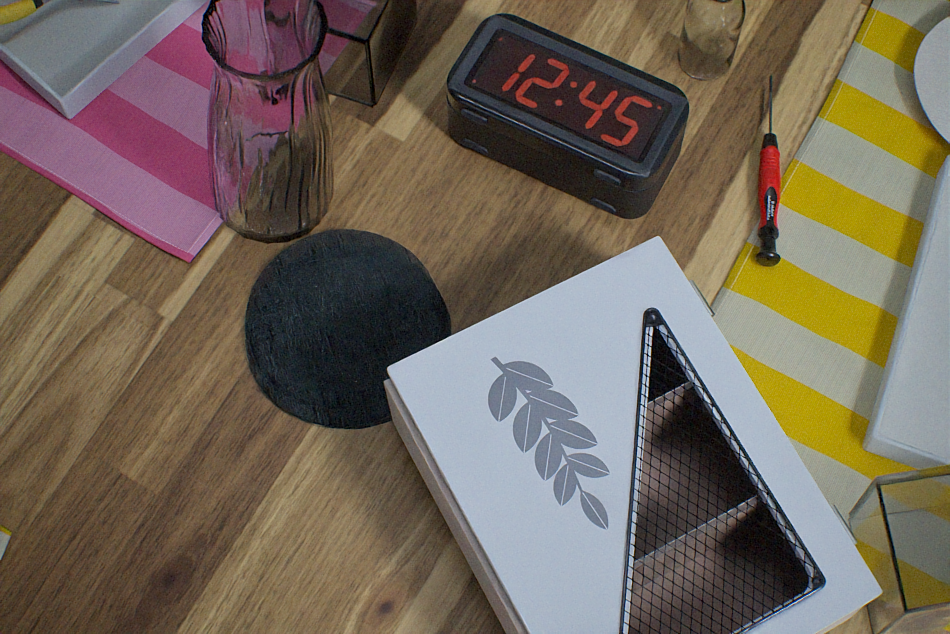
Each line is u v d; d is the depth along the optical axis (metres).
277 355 0.889
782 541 0.836
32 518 0.845
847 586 0.749
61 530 0.843
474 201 0.937
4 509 0.847
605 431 0.786
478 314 0.904
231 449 0.865
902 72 0.981
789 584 0.826
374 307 0.902
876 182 0.945
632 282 0.823
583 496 0.771
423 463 0.810
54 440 0.866
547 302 0.818
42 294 0.907
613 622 0.742
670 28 0.995
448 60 0.982
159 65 0.978
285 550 0.840
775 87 0.976
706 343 0.807
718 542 0.758
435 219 0.931
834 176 0.945
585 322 0.813
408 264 0.913
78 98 0.950
